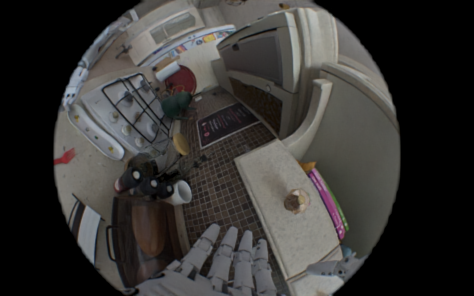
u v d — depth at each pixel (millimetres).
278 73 187
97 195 90
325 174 193
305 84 155
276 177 137
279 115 296
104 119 148
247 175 154
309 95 176
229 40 249
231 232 85
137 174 166
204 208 336
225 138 501
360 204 64
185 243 252
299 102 207
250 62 260
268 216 111
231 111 617
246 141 450
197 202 357
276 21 61
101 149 136
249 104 506
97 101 106
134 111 322
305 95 179
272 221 105
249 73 315
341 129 108
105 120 153
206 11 678
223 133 518
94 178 96
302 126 173
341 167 130
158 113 548
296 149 208
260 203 125
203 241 63
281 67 163
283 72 168
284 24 57
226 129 529
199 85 985
